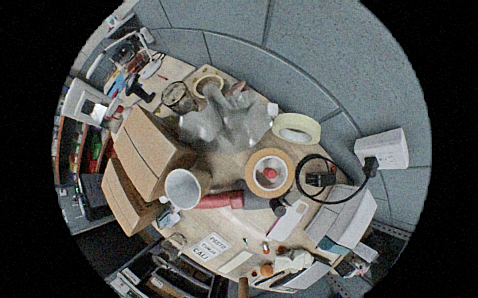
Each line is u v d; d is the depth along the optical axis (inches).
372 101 3.18
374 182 6.48
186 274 23.85
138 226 6.53
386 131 3.12
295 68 6.30
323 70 4.71
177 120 11.74
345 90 4.51
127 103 15.24
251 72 9.89
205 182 7.89
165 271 21.78
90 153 21.86
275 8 2.56
